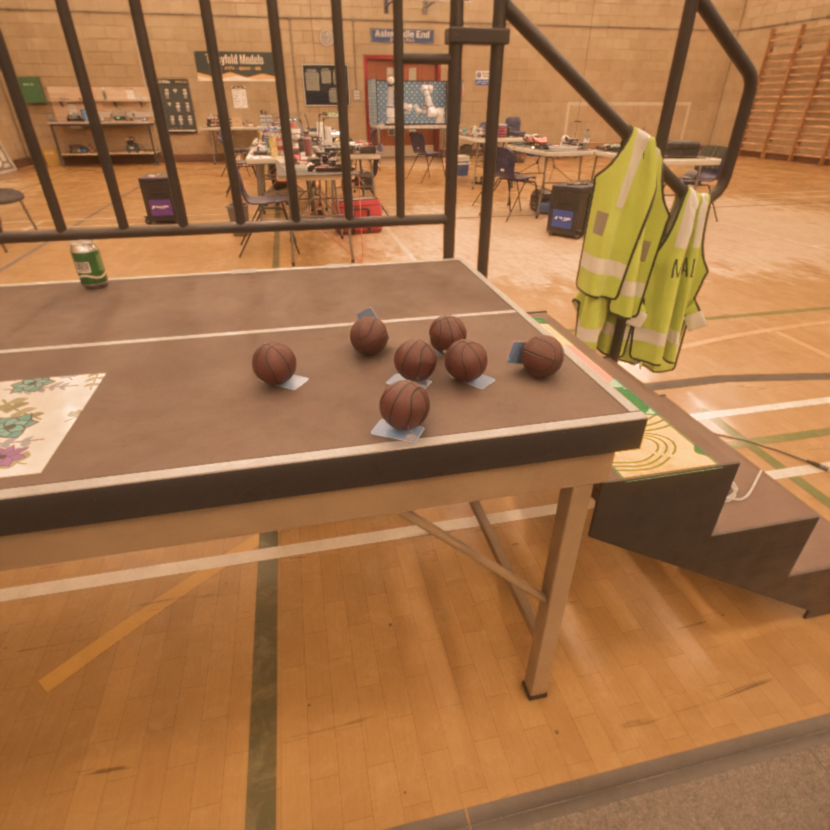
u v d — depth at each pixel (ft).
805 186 28.797
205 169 35.967
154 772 3.631
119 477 2.240
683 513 3.553
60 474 2.264
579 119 45.002
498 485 2.823
